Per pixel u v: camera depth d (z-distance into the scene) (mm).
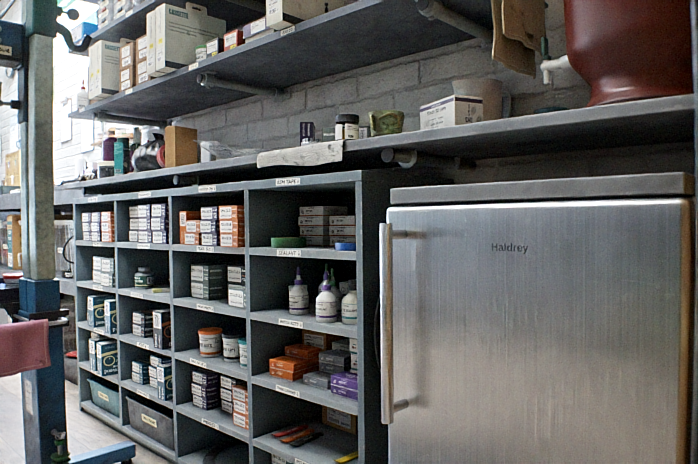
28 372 1133
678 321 676
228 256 1814
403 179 1241
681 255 673
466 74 1374
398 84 1521
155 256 2033
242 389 1483
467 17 1208
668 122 831
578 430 763
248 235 1402
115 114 2227
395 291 982
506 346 838
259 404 1426
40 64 1109
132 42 1884
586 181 758
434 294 926
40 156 1112
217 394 1654
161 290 1815
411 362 961
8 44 1100
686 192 686
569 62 938
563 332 777
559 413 782
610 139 1013
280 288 1479
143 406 1825
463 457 892
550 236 788
